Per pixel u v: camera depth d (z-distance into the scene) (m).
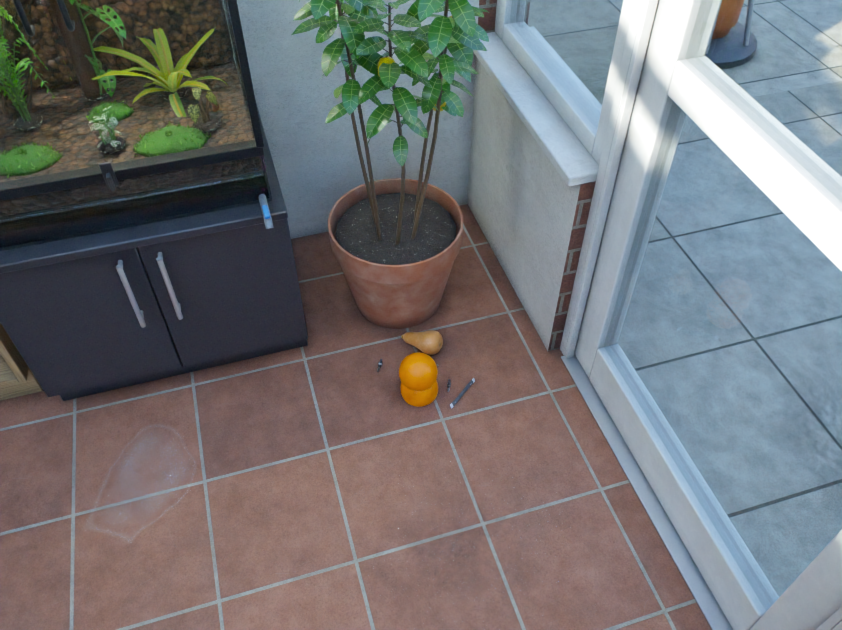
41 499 1.731
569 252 1.769
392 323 2.069
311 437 1.849
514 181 2.003
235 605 1.565
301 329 1.901
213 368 1.997
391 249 1.929
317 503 1.727
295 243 2.338
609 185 1.583
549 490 1.752
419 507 1.721
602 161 1.571
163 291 1.674
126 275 1.610
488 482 1.766
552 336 1.998
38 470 1.783
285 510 1.714
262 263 1.703
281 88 1.973
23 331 1.635
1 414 1.893
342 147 2.164
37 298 1.583
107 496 1.737
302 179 2.203
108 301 1.647
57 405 1.912
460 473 1.782
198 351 1.845
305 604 1.567
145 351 1.790
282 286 1.773
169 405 1.914
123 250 1.561
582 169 1.615
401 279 1.872
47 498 1.733
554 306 1.921
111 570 1.616
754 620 1.436
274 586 1.593
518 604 1.569
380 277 1.870
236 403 1.919
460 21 1.395
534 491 1.750
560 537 1.672
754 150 1.142
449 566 1.625
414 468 1.791
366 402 1.923
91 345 1.724
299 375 1.982
